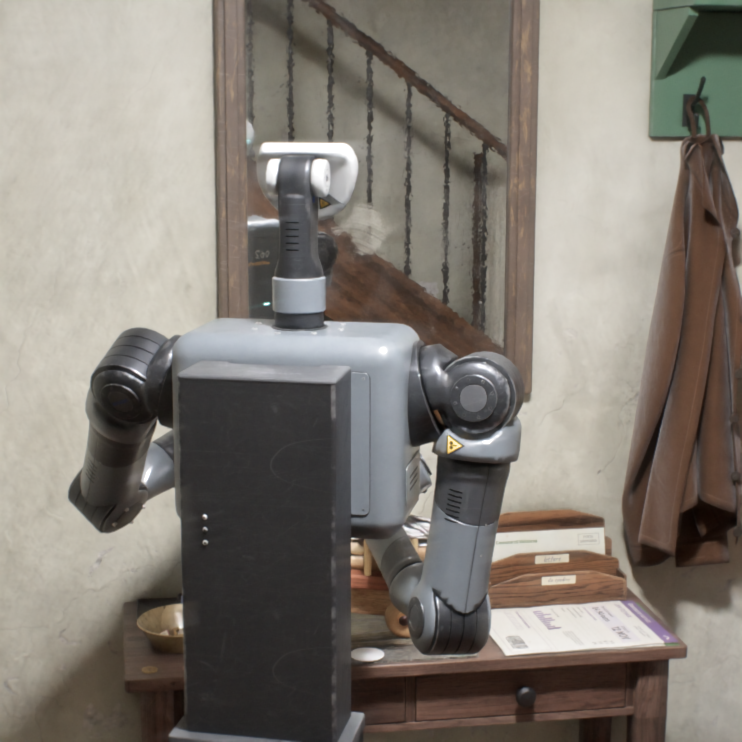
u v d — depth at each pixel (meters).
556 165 2.661
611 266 2.711
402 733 2.813
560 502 2.780
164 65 2.521
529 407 2.736
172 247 2.579
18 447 2.597
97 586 2.664
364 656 2.402
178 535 2.671
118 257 2.567
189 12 2.512
